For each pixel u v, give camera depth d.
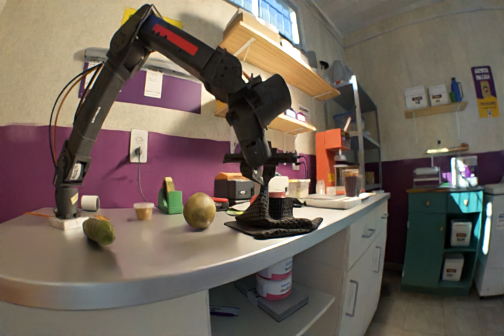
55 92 0.485
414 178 1.623
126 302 0.165
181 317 0.225
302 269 0.744
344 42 2.358
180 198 0.637
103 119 0.346
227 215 0.623
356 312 0.705
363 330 0.859
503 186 0.410
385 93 1.915
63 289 0.119
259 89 0.313
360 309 0.750
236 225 0.458
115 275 0.173
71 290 0.126
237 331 0.479
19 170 0.372
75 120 0.308
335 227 0.466
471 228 0.838
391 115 1.867
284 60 1.102
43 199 0.453
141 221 0.473
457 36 0.915
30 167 0.413
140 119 0.743
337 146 1.252
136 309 0.188
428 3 1.147
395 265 1.734
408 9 1.427
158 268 0.212
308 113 1.552
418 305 0.992
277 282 0.587
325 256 0.659
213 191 0.963
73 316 0.132
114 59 0.315
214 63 0.314
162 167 0.804
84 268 0.166
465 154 1.039
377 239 0.913
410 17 1.443
